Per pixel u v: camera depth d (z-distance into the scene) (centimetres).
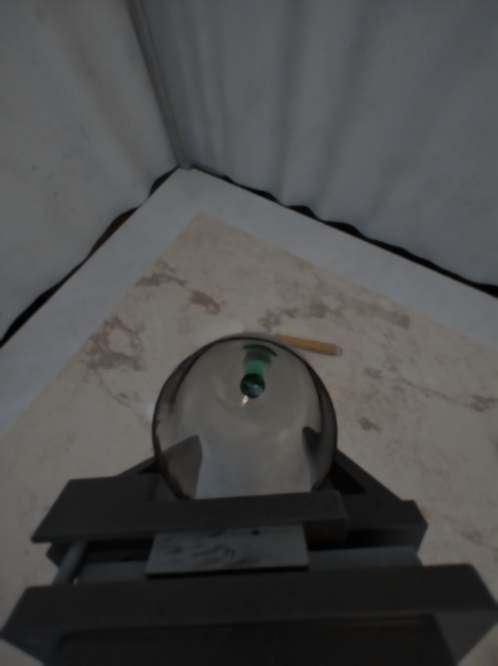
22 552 39.4
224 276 56.7
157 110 57.4
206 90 51.8
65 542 7.3
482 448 43.1
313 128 46.9
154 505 7.1
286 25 37.5
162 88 52.9
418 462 42.6
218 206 64.6
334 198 55.8
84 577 6.4
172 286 56.1
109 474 43.0
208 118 56.9
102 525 6.7
